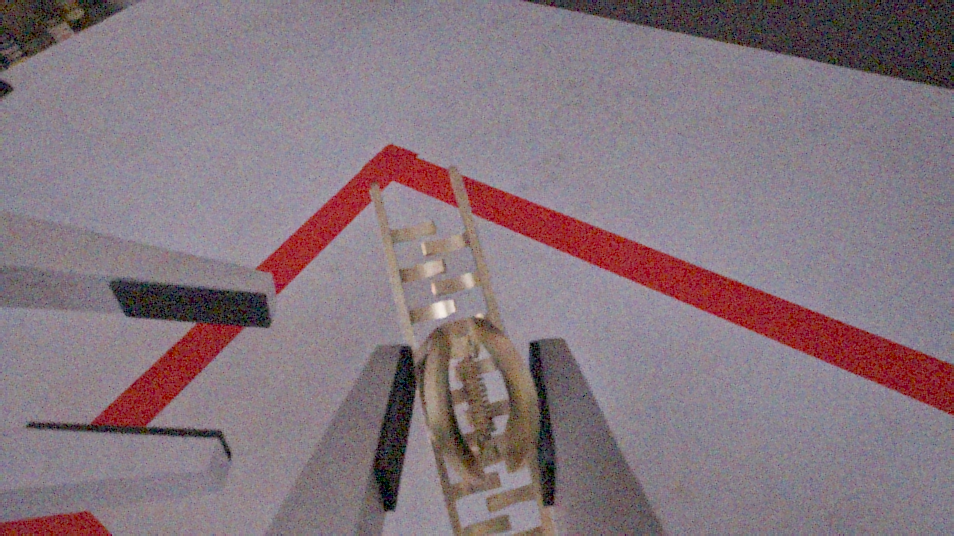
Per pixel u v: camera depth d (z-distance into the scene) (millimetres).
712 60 574
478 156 506
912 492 293
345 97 590
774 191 444
